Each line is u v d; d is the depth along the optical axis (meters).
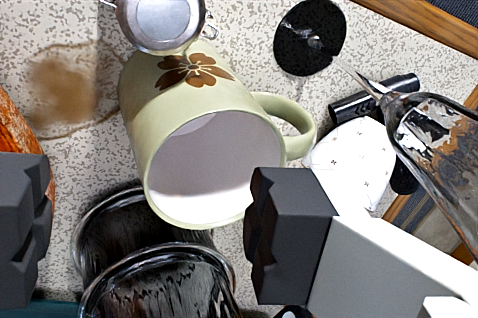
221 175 0.348
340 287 0.064
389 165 0.419
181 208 0.312
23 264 0.060
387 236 0.060
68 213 0.408
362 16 0.399
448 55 0.466
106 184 0.405
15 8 0.296
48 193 0.334
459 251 2.355
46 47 0.317
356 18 0.398
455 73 0.485
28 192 0.059
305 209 0.064
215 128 0.389
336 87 0.436
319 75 0.420
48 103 0.341
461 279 0.053
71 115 0.353
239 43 0.370
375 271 0.059
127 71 0.333
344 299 0.064
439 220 2.135
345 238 0.062
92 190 0.403
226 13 0.351
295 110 0.362
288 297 0.070
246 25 0.363
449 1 1.381
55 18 0.308
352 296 0.063
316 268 0.068
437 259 0.056
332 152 0.418
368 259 0.059
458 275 0.053
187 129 0.398
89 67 0.337
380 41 0.423
